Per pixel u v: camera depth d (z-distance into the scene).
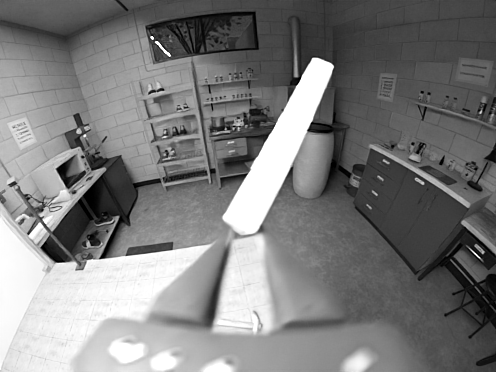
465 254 0.865
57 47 1.446
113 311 0.604
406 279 1.140
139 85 2.229
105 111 2.364
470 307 0.695
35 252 0.713
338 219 1.914
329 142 1.788
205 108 2.577
